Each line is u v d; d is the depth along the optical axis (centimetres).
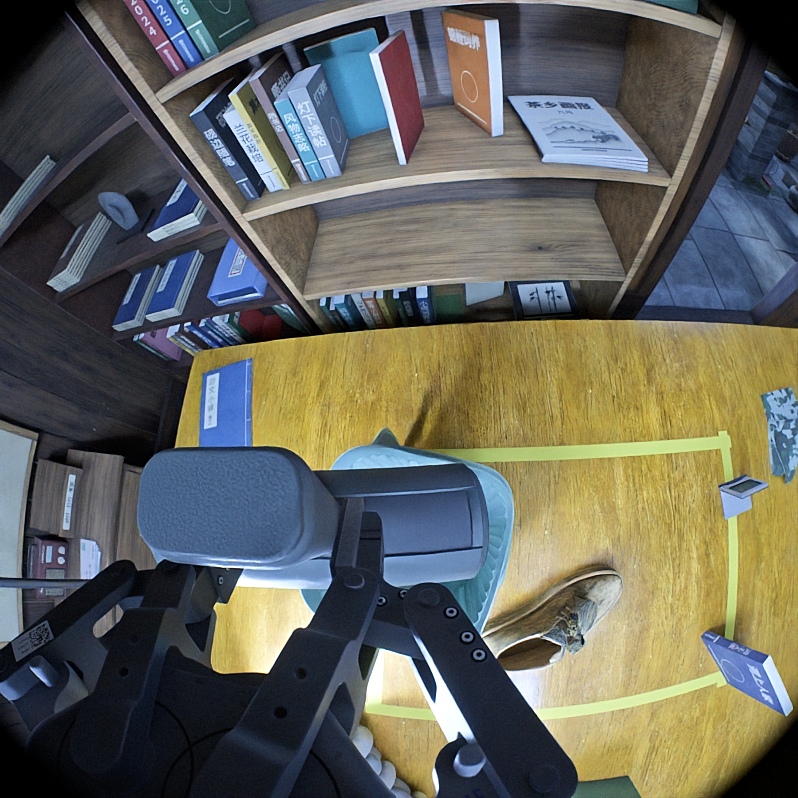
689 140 33.8
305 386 76.3
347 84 50.0
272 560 5.0
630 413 58.8
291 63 50.1
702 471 51.1
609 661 44.2
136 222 73.6
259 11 36.9
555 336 67.5
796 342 51.0
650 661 41.8
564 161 47.2
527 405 64.2
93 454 93.3
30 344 83.8
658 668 40.7
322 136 48.7
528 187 81.8
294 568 15.9
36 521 76.5
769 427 48.3
